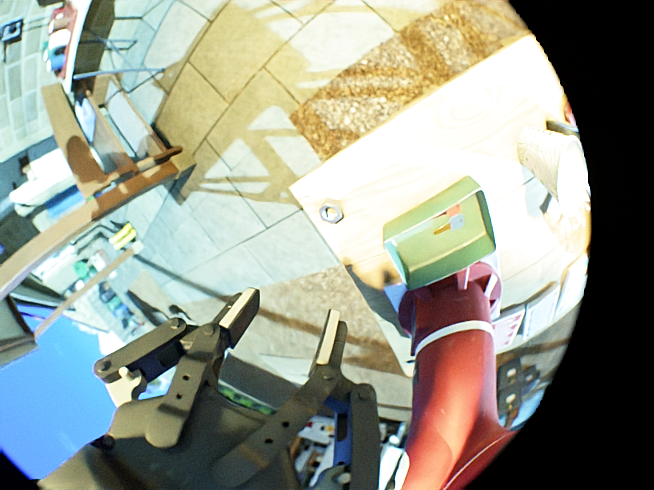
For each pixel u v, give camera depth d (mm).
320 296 1505
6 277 441
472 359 103
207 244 1893
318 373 71
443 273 195
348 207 272
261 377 3757
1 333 708
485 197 123
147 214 2257
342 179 257
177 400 56
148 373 82
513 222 123
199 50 935
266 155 1129
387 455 1392
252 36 773
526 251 110
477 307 146
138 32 1000
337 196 273
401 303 269
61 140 812
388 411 2198
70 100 1107
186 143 1380
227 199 1462
